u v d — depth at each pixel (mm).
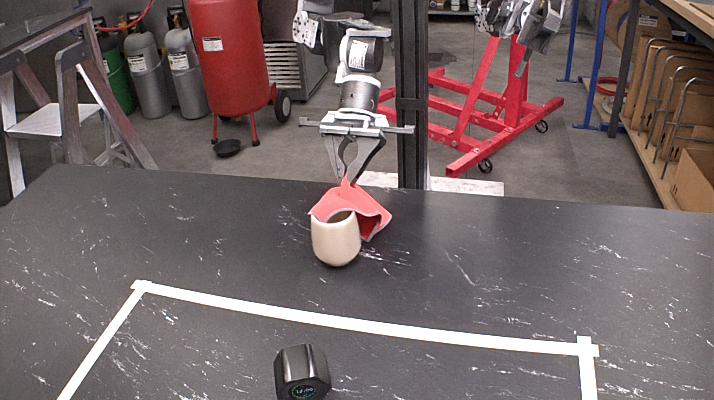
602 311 565
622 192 1991
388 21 4532
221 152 2505
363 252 694
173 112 3025
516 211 750
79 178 931
